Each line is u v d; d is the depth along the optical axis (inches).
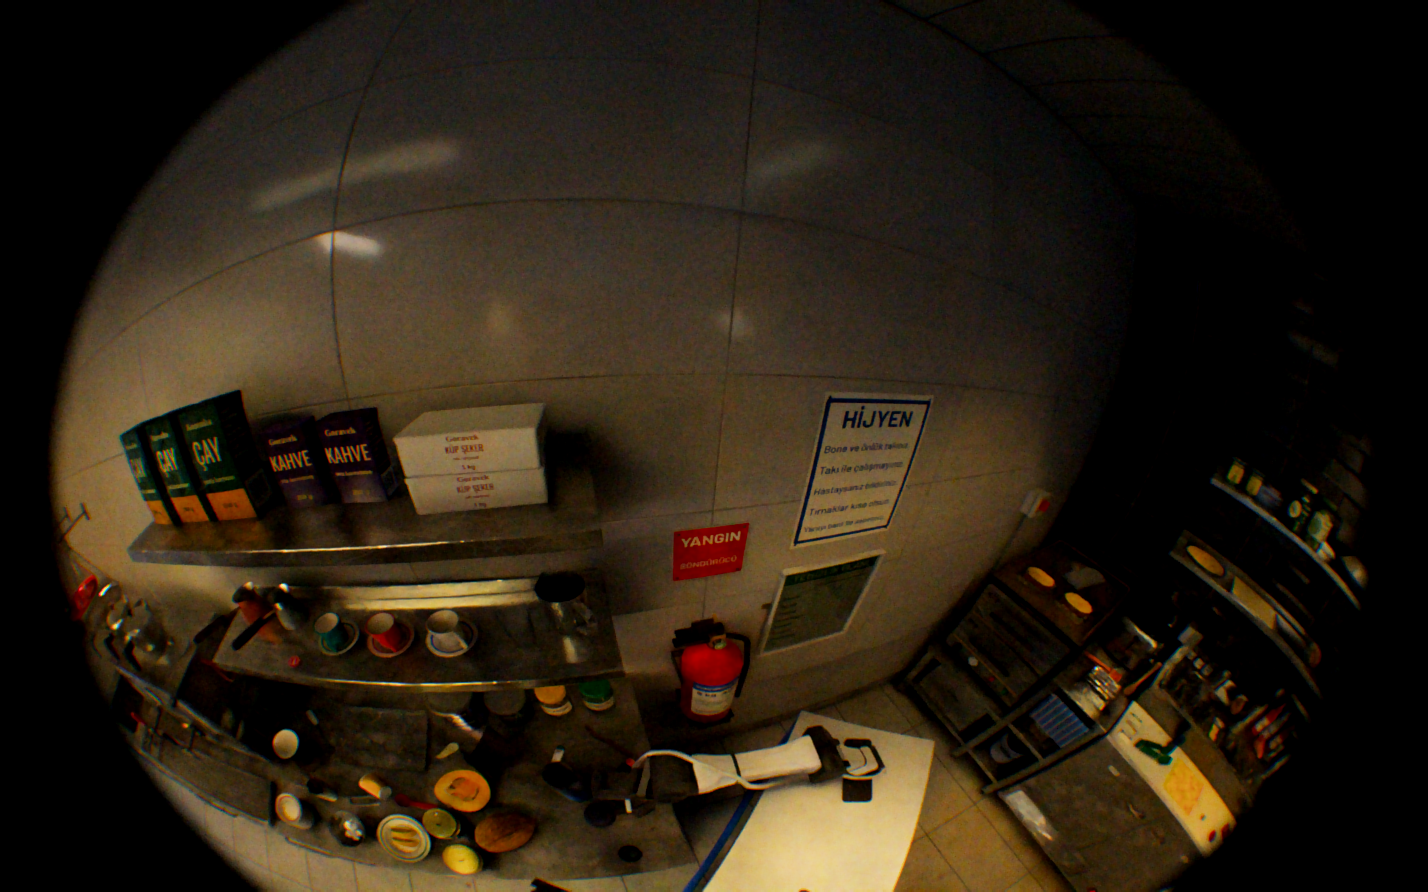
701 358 23.37
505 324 18.63
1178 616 31.52
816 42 11.77
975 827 33.90
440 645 20.87
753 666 45.86
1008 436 38.46
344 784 16.25
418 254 14.71
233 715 11.53
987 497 43.39
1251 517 20.38
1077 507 54.44
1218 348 23.30
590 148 14.49
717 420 25.99
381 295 15.04
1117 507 46.27
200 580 15.46
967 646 52.30
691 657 33.72
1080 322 33.67
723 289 21.41
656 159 15.89
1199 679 21.09
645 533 29.04
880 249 22.56
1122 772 18.49
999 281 26.84
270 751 13.57
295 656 15.55
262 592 18.79
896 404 29.96
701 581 33.75
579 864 16.93
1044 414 39.39
